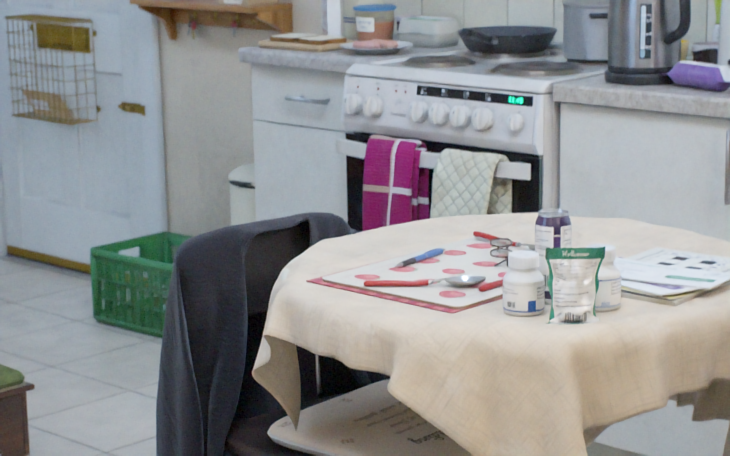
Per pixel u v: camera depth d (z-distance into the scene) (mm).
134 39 5616
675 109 3478
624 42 3625
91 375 4833
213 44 5345
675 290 2467
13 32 5879
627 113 3588
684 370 2384
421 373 2355
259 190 4613
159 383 2997
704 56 3776
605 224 2963
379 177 3943
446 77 3875
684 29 3561
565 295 2355
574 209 3728
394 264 2703
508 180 3761
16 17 5850
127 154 5747
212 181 5461
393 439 2803
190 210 5562
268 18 5006
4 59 6148
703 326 2392
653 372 2335
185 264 2900
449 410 2345
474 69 3969
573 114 3687
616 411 2349
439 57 4119
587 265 2358
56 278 5981
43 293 5774
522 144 3719
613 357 2322
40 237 6183
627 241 2867
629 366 2338
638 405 2348
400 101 3961
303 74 4418
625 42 3623
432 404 2357
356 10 4532
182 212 5593
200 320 2918
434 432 2833
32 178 6177
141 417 4456
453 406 2342
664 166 3546
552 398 2306
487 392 2344
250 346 3100
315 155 4438
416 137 3945
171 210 5631
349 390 3173
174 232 5639
